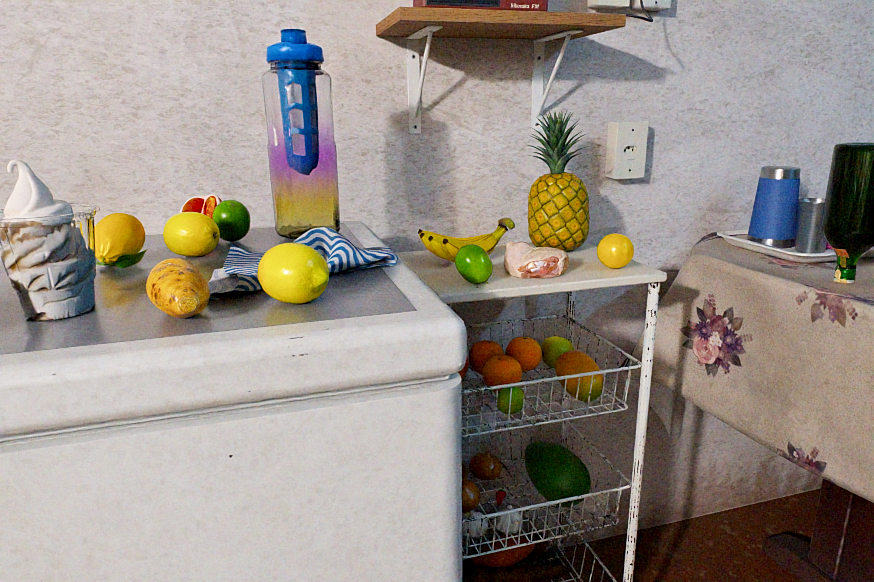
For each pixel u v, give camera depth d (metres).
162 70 1.030
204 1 1.021
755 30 1.335
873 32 1.426
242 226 0.872
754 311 1.117
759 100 1.386
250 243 0.885
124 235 0.743
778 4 1.334
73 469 0.488
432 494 0.593
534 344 1.224
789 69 1.387
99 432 0.498
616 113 1.293
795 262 1.217
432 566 0.617
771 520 1.674
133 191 1.067
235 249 0.804
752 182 1.442
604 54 1.249
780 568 1.498
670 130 1.341
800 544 1.500
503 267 1.054
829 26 1.387
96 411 0.475
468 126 1.208
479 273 0.926
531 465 1.224
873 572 1.290
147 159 1.060
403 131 1.174
